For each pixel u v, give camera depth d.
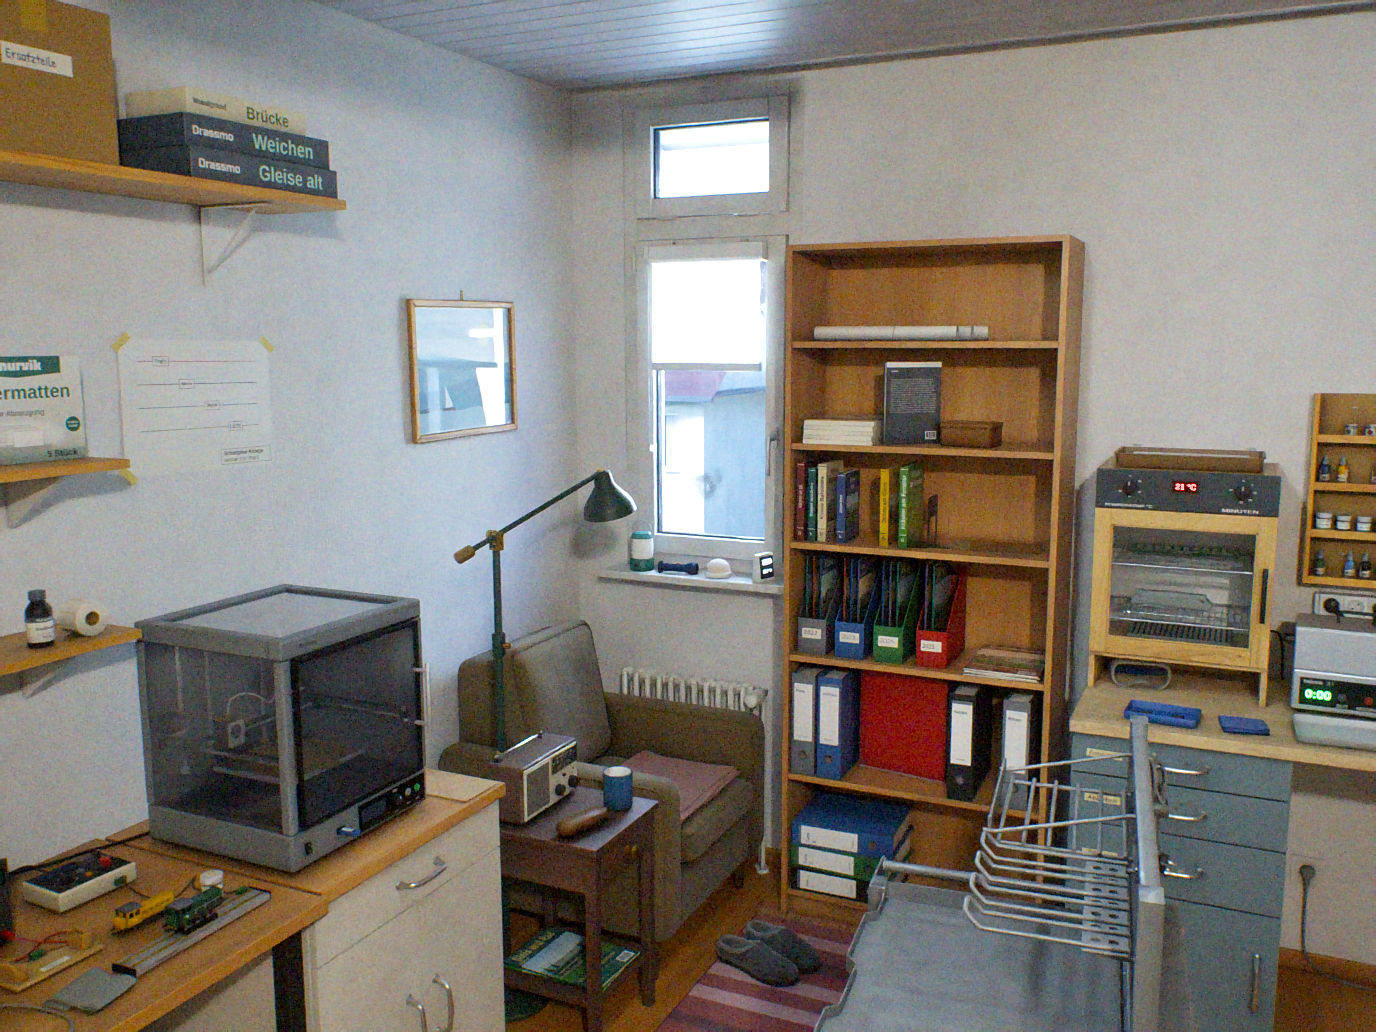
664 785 3.224
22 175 2.144
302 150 2.621
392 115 3.209
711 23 3.121
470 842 2.716
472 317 3.580
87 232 2.394
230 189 2.416
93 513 2.445
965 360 3.549
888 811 3.735
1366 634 2.892
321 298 3.006
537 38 3.272
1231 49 3.161
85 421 2.415
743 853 3.764
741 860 3.752
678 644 4.128
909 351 3.618
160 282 2.561
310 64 2.924
